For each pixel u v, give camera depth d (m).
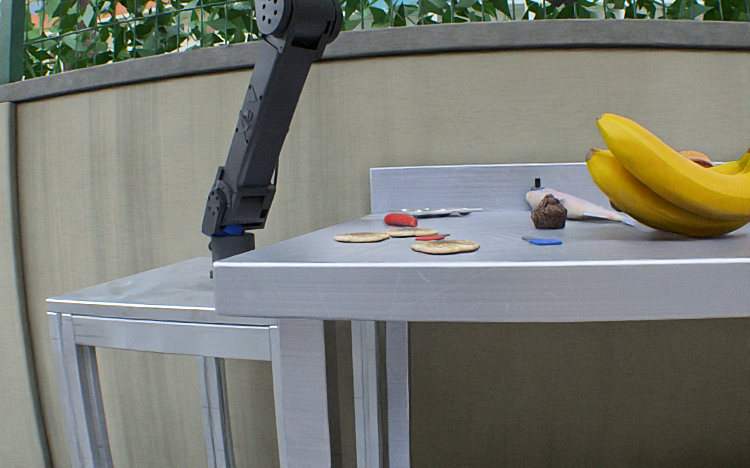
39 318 1.170
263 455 1.078
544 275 0.327
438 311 0.342
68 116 1.109
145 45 1.549
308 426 0.410
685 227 0.412
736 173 0.446
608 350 0.929
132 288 0.654
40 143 1.130
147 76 1.048
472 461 0.993
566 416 0.952
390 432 0.901
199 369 0.943
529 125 0.926
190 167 1.056
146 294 0.614
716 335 0.887
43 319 1.168
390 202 0.937
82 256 1.128
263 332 0.532
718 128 0.859
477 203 0.908
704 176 0.373
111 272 1.115
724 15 1.255
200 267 0.831
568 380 0.947
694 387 0.901
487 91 0.935
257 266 0.363
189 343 0.550
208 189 1.052
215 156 1.044
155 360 1.110
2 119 1.116
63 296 0.601
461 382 0.986
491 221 0.674
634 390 0.924
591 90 0.900
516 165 0.891
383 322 1.005
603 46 0.888
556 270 0.325
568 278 0.324
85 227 1.120
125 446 1.150
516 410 0.970
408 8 1.532
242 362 1.068
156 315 0.552
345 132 0.990
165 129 1.061
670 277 0.312
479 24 0.916
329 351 0.416
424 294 0.343
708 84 0.856
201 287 0.656
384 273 0.346
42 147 1.130
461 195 0.913
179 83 1.048
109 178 1.097
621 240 0.420
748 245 0.355
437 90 0.952
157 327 0.556
